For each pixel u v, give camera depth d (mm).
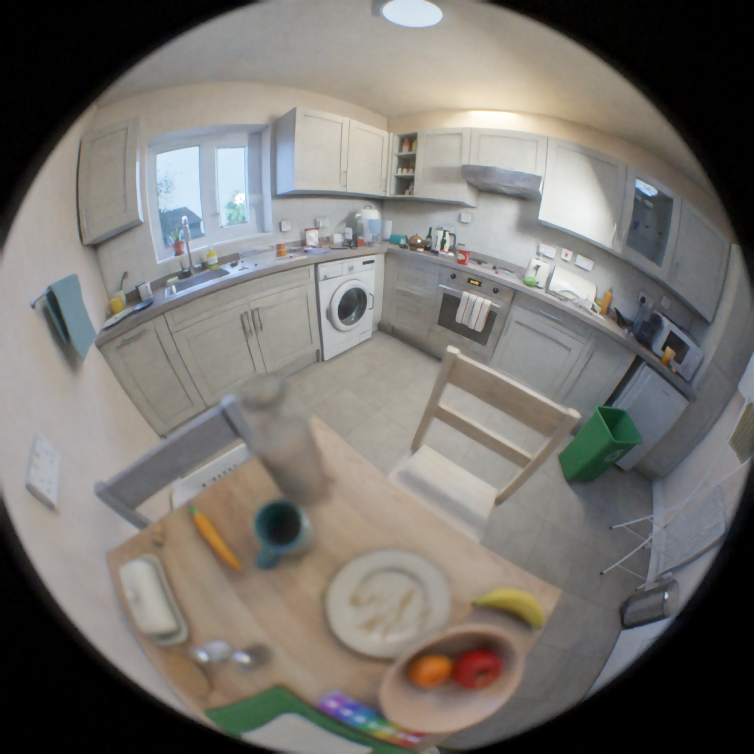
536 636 140
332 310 1683
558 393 1332
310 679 116
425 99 986
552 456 1238
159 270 1018
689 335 461
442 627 193
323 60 462
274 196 1366
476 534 561
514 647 115
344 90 901
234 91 531
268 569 244
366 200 2011
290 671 122
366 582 268
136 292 941
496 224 1542
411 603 238
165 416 1040
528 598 195
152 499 562
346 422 1466
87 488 223
